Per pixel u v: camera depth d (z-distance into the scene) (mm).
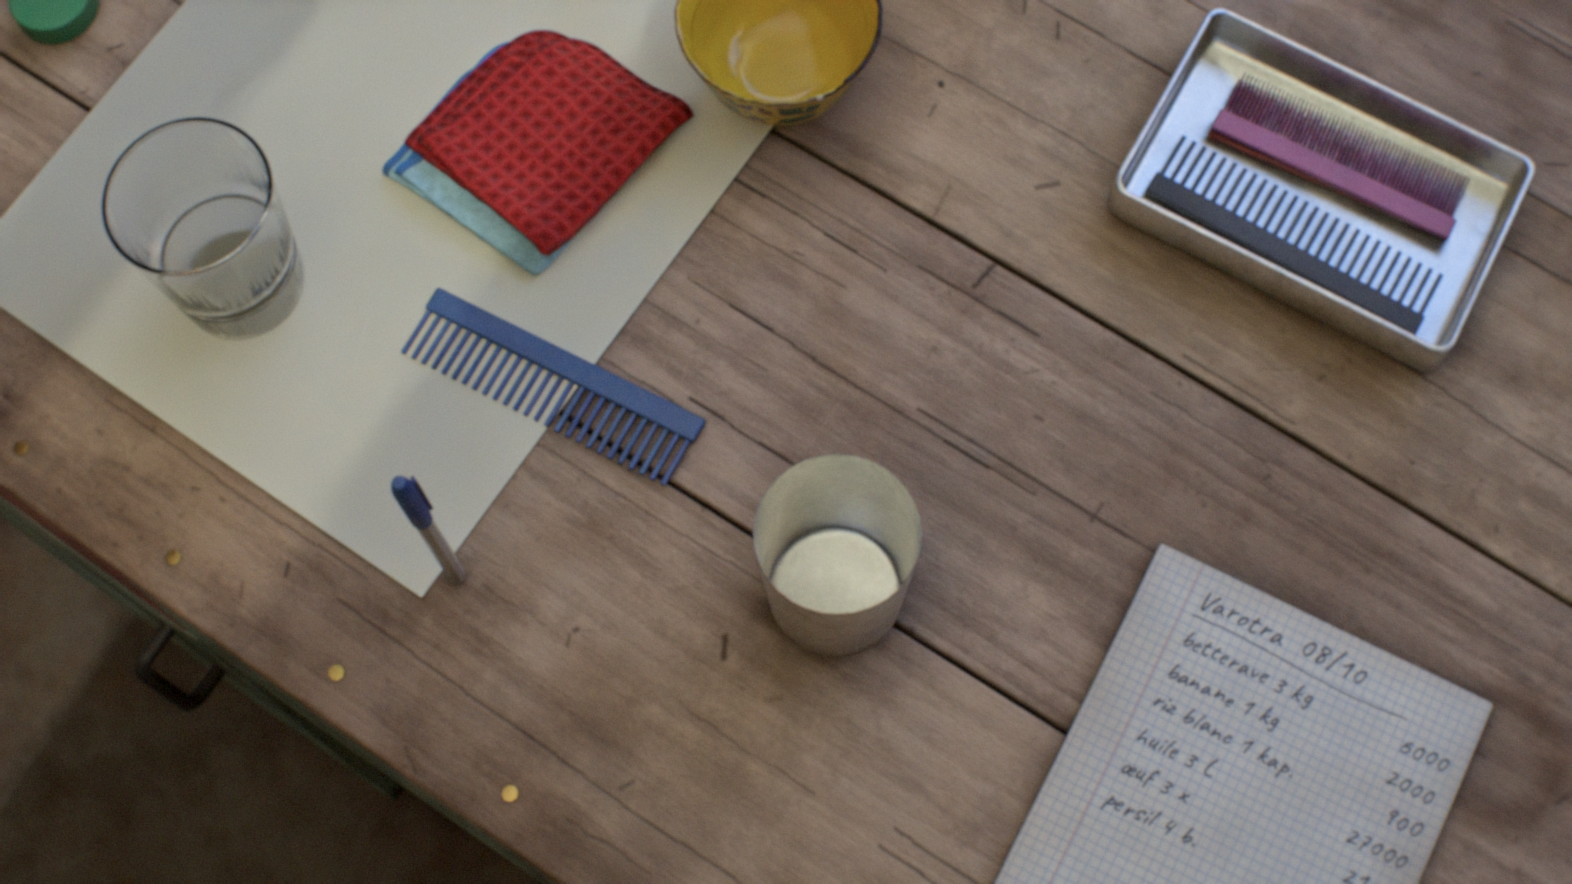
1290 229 981
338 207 1004
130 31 1044
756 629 928
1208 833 883
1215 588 920
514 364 971
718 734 912
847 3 993
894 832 895
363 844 1787
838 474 877
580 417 961
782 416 963
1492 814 890
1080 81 1019
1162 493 945
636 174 1006
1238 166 998
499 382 970
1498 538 933
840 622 848
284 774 1810
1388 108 992
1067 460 952
